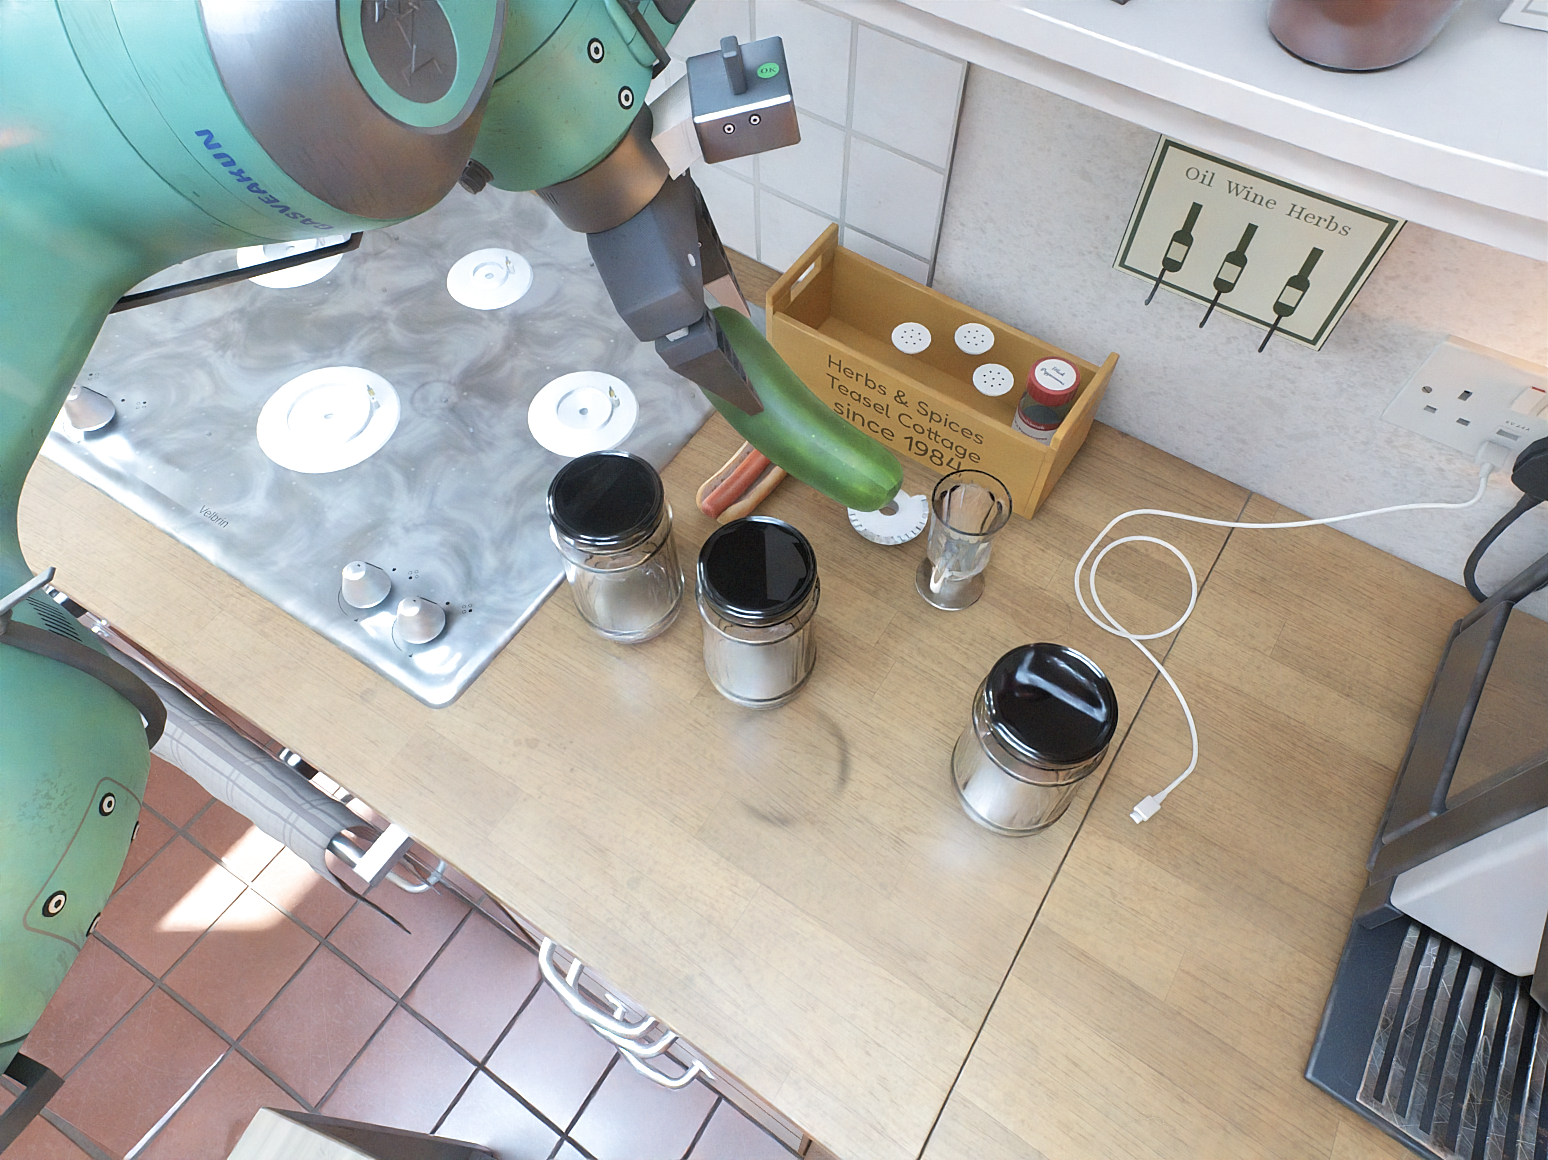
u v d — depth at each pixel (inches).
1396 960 28.65
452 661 33.41
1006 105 31.80
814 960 28.98
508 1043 60.20
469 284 42.00
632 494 29.36
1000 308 37.88
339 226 12.66
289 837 38.90
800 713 32.76
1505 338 28.81
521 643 33.98
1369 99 18.96
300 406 38.64
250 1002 61.41
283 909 64.10
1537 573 30.30
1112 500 37.15
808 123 36.27
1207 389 35.38
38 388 13.15
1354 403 32.68
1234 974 28.97
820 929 29.40
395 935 63.21
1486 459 30.42
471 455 37.71
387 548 35.62
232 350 40.15
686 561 35.67
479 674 33.34
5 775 8.70
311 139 11.42
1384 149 18.76
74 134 12.17
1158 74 19.92
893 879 30.13
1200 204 30.02
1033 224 34.39
